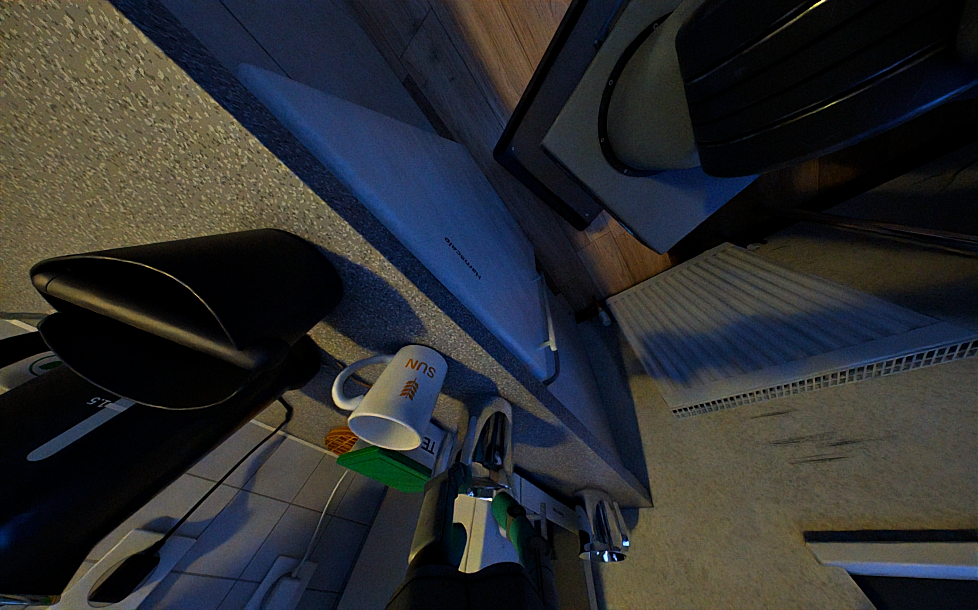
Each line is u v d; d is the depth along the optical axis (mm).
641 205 337
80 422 158
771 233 882
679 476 564
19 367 245
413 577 82
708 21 121
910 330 440
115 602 279
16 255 248
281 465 462
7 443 140
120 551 303
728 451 542
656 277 984
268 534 409
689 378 624
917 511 363
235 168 171
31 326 328
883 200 719
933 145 738
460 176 572
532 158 679
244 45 239
